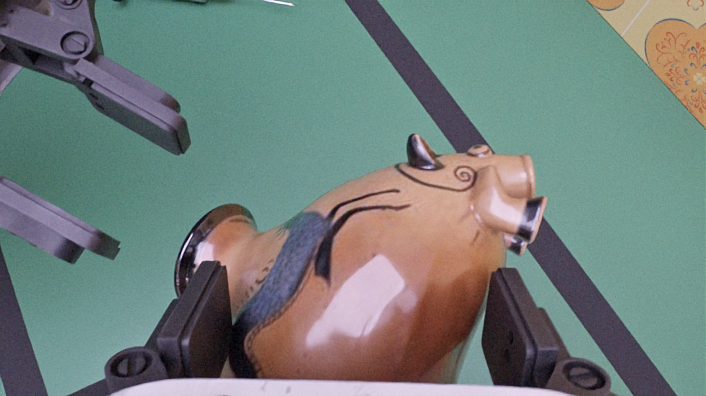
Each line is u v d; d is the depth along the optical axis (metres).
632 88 0.622
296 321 0.141
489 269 0.155
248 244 0.184
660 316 0.523
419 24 0.654
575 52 0.640
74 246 0.162
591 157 0.588
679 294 0.531
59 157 0.585
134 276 0.535
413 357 0.140
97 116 0.604
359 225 0.148
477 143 0.593
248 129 0.598
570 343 0.513
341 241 0.146
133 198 0.567
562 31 0.652
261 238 0.180
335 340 0.137
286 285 0.148
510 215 0.150
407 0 0.668
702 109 0.594
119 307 0.524
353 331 0.137
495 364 0.146
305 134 0.596
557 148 0.592
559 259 0.544
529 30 0.652
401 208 0.151
